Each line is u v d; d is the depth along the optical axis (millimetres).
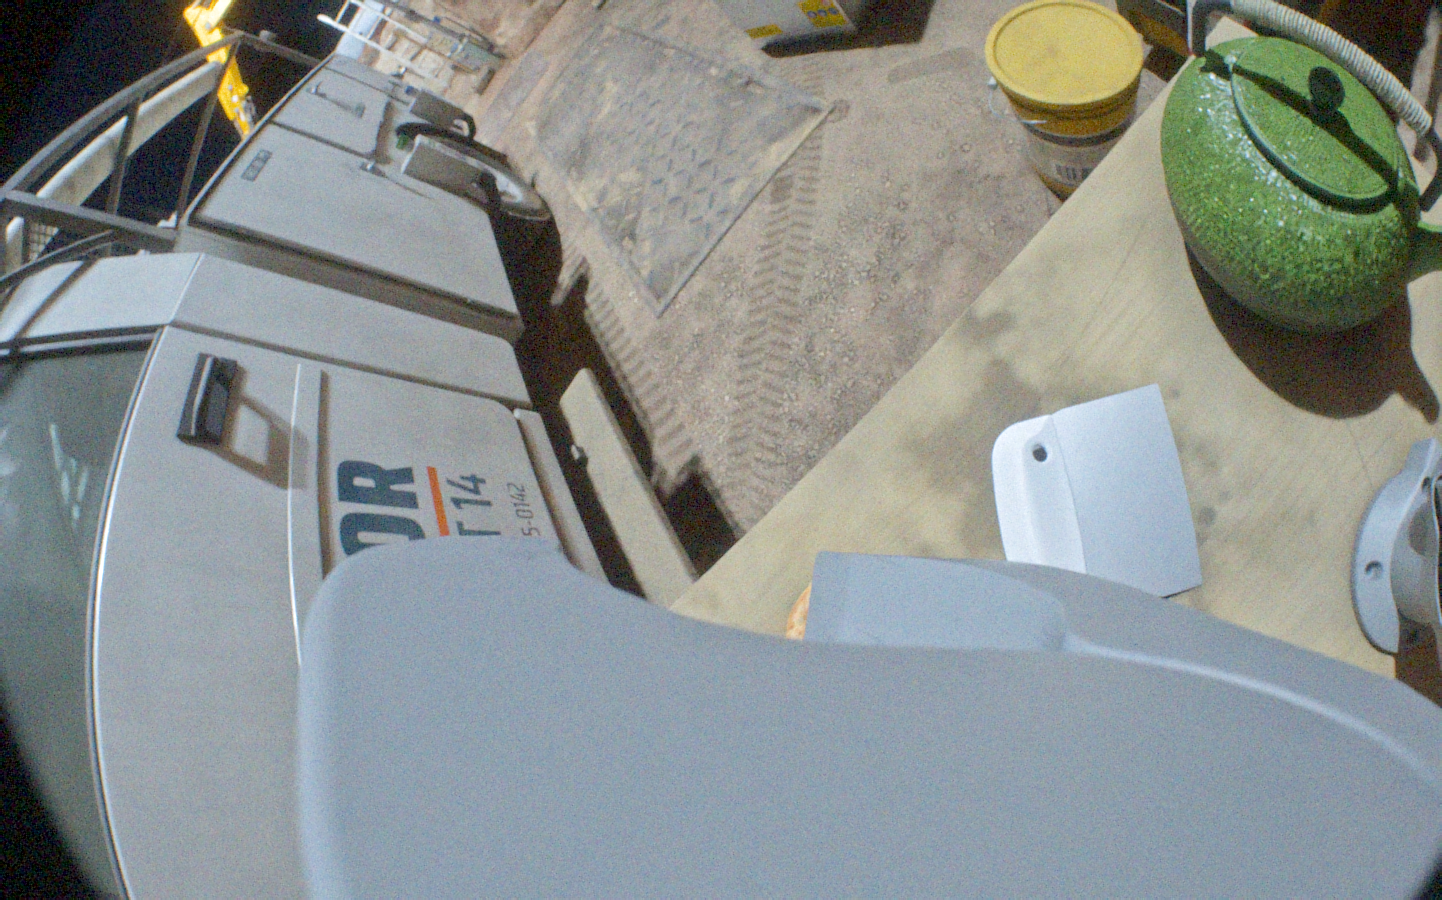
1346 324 137
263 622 401
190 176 1508
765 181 1523
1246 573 201
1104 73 631
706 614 416
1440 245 71
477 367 1073
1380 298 113
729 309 1536
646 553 1027
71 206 287
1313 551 175
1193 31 136
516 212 1980
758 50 1672
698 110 1795
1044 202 1027
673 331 1662
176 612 305
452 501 774
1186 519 229
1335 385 174
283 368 644
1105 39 626
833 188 1380
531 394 2139
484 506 822
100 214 372
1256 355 211
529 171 2646
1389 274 102
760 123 1585
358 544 584
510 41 3407
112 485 293
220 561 393
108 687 176
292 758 328
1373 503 147
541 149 2598
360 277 936
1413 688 100
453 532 734
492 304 1234
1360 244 107
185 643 296
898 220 1249
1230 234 165
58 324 269
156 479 356
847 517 358
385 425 764
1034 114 755
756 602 390
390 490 689
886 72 1325
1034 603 52
